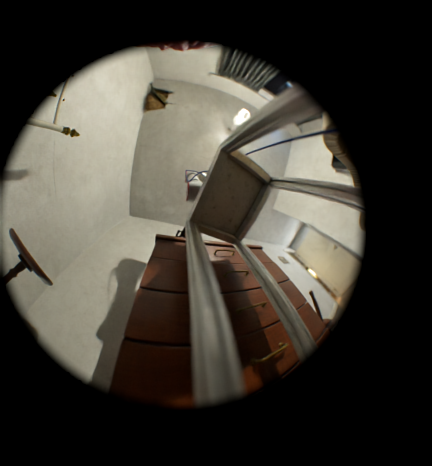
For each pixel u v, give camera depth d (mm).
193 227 340
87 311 359
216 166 295
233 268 409
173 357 107
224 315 94
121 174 1264
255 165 279
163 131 1226
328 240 982
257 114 86
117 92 401
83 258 718
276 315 175
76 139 381
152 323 178
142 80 504
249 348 109
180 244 552
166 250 485
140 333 147
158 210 1880
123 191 1474
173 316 206
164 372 73
